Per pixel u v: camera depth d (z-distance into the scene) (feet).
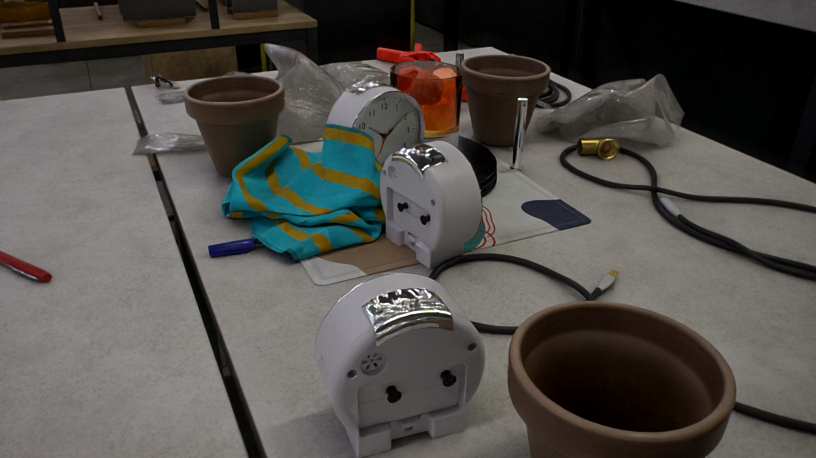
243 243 2.110
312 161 2.539
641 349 1.310
